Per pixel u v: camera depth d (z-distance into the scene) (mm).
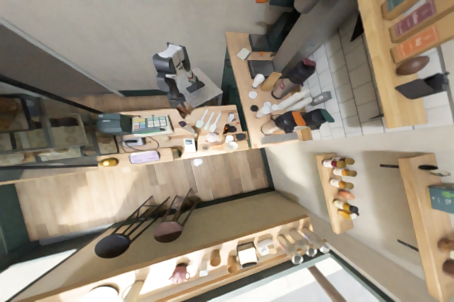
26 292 730
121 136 724
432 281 408
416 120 407
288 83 758
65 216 1367
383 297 505
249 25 876
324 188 746
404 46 365
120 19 730
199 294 612
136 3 668
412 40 349
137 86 1386
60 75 1122
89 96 1460
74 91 1370
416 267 535
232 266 680
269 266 695
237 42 905
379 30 387
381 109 522
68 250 1165
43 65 997
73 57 928
